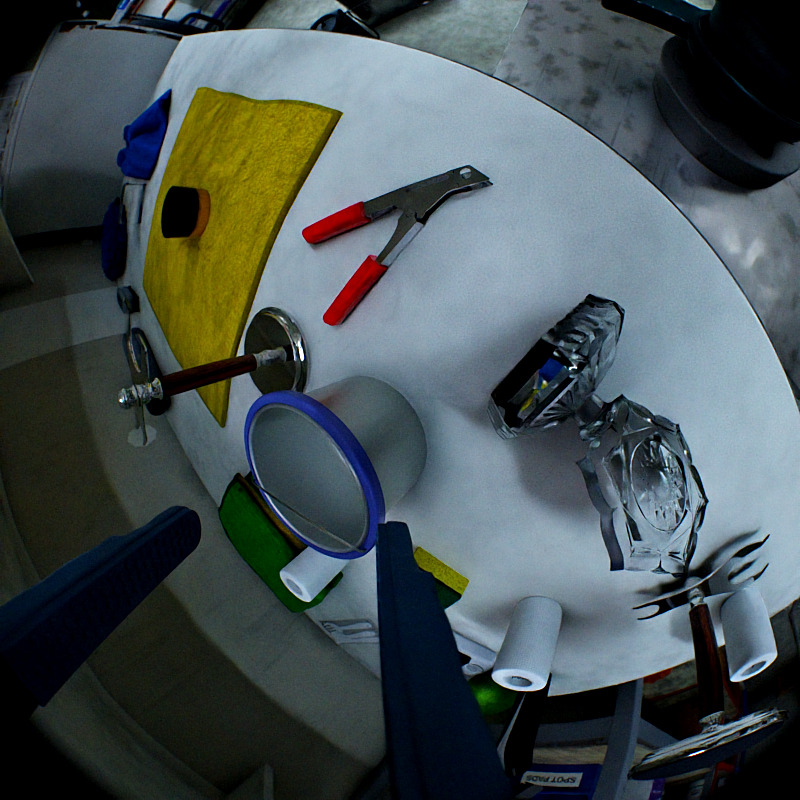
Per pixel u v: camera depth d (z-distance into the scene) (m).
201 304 0.325
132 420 0.467
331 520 0.212
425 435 0.220
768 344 0.094
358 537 0.181
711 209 0.141
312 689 0.357
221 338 0.313
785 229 0.100
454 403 0.202
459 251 0.172
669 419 0.138
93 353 0.461
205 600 0.368
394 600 0.059
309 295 0.237
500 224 0.156
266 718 0.271
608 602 0.181
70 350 0.413
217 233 0.277
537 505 0.192
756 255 0.128
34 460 0.257
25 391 0.285
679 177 0.146
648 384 0.140
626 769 0.085
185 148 0.284
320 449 0.256
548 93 0.171
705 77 0.063
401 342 0.208
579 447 0.169
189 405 0.430
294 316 0.251
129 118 0.379
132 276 0.493
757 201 0.110
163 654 0.253
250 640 0.367
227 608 0.383
